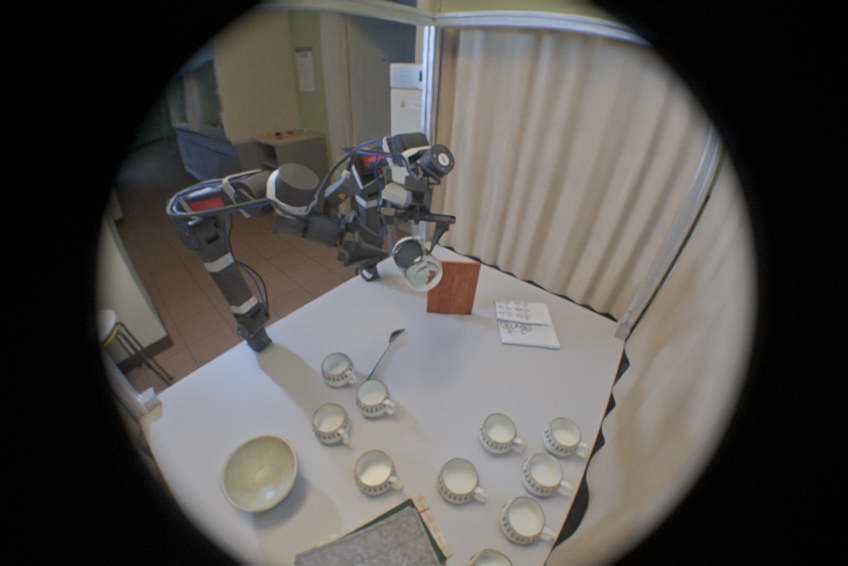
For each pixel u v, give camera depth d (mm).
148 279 2286
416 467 580
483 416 678
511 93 840
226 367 742
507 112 878
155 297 2107
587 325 940
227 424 618
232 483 482
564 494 520
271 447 551
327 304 966
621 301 940
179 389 673
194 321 1934
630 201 782
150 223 3164
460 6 1556
